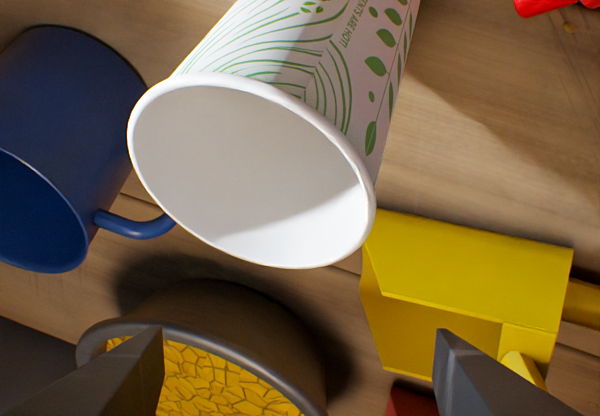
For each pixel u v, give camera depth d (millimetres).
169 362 511
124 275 562
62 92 388
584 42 328
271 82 248
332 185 312
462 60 354
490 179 395
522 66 346
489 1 330
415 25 349
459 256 400
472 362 137
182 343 471
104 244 544
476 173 396
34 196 449
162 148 296
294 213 311
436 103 374
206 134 313
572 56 335
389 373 541
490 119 371
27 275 607
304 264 294
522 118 364
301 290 508
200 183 308
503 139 376
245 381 498
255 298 512
